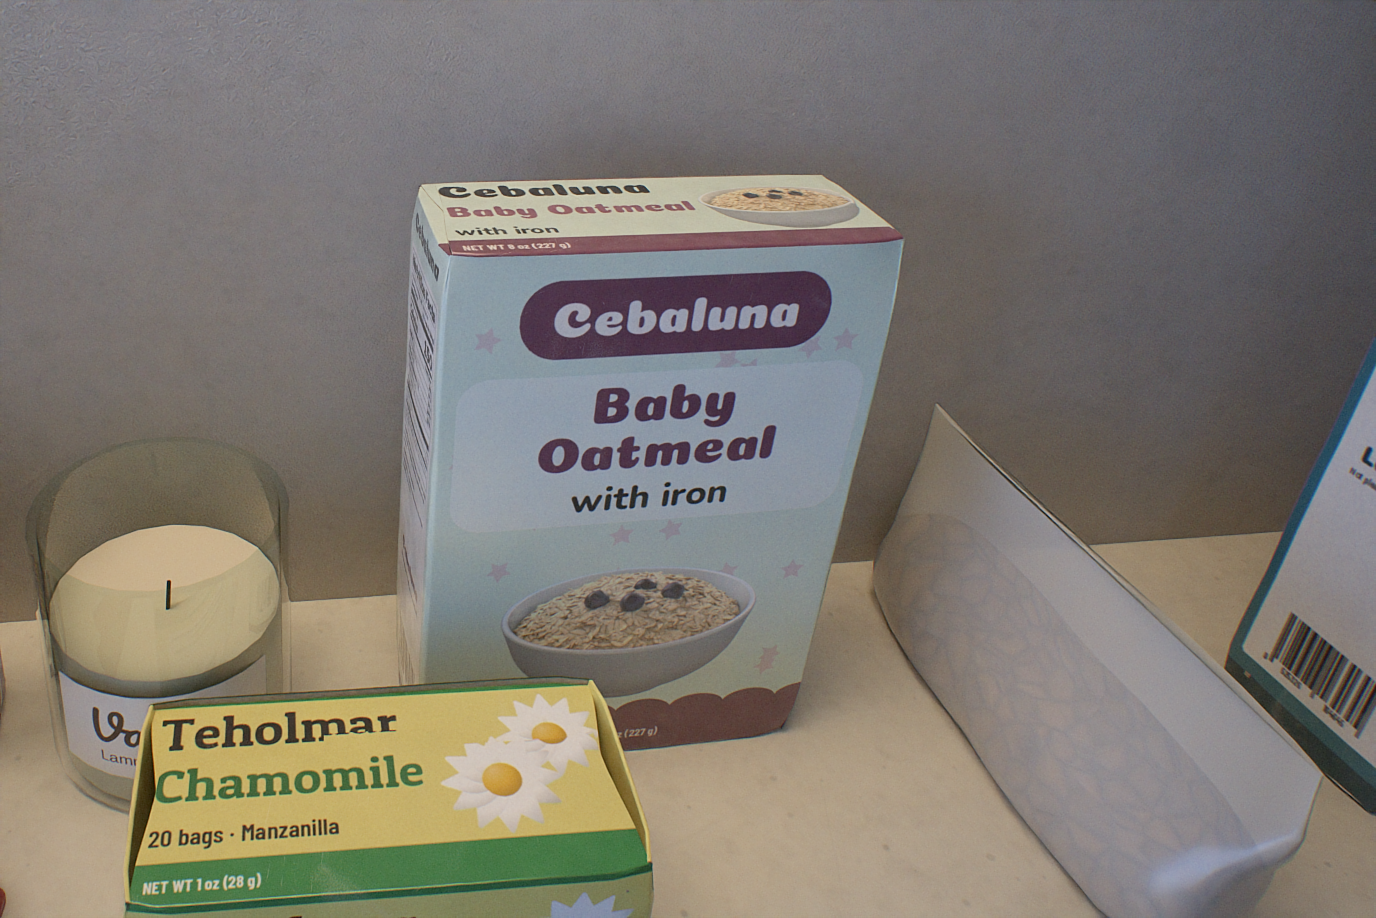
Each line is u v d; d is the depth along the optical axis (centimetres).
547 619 35.7
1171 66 40.2
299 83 35.8
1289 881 35.7
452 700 32.2
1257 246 44.3
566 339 31.1
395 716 31.6
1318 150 42.7
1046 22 38.7
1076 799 34.8
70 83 34.7
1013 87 39.6
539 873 27.2
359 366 40.7
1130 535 50.5
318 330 39.8
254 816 28.3
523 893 27.2
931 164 40.5
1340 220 44.3
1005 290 43.4
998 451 47.1
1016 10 38.3
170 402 40.2
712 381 32.6
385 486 43.3
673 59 37.3
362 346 40.4
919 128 39.8
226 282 38.5
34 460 40.5
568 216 32.2
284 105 36.0
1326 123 42.2
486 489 33.0
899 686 42.3
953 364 44.7
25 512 41.4
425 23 35.5
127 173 36.3
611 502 34.0
